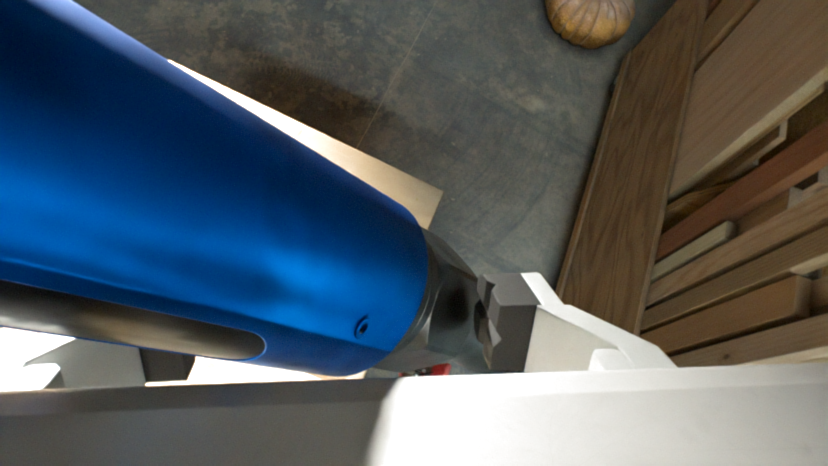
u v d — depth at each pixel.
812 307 0.552
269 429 0.058
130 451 0.054
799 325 0.534
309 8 1.653
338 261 0.084
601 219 1.270
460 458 0.056
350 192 0.090
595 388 0.068
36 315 0.059
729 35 1.046
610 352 0.088
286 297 0.078
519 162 1.605
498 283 0.112
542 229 1.535
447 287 0.116
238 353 0.082
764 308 0.600
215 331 0.073
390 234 0.096
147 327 0.067
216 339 0.075
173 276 0.064
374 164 0.523
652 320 0.871
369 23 1.682
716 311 0.694
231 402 0.061
